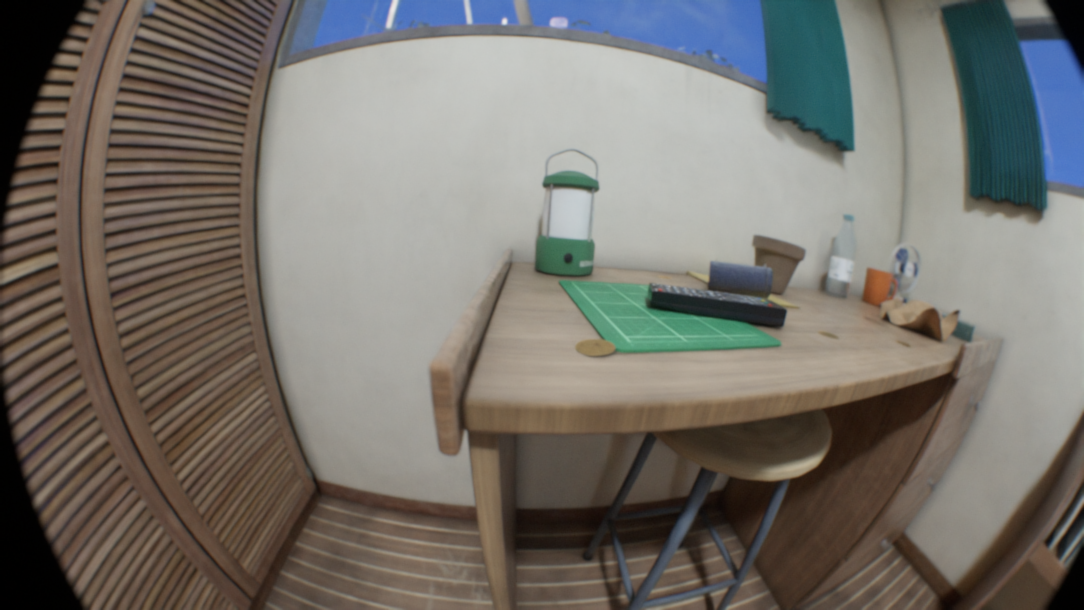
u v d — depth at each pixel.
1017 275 0.245
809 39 0.468
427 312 0.616
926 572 0.309
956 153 0.402
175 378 0.269
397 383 0.652
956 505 0.324
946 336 0.298
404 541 0.666
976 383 0.279
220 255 0.389
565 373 0.184
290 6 0.352
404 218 0.560
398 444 0.698
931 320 0.319
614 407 0.157
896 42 0.467
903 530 0.469
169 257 0.254
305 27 0.408
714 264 0.460
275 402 0.567
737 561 0.651
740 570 0.428
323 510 0.671
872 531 0.329
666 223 0.618
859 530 0.357
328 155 0.499
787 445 0.313
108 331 0.122
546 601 0.565
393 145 0.517
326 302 0.583
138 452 0.149
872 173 0.630
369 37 0.432
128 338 0.165
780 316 0.300
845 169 0.620
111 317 0.129
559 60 0.505
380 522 0.704
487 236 0.589
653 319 0.297
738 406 0.168
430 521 0.757
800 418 0.368
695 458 0.322
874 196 0.651
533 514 0.801
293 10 0.359
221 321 0.402
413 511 0.765
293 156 0.484
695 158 0.585
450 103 0.508
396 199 0.548
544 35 0.482
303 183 0.506
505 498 0.234
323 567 0.494
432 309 0.616
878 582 0.401
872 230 0.681
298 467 0.618
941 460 0.339
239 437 0.423
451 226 0.576
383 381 0.647
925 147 0.522
